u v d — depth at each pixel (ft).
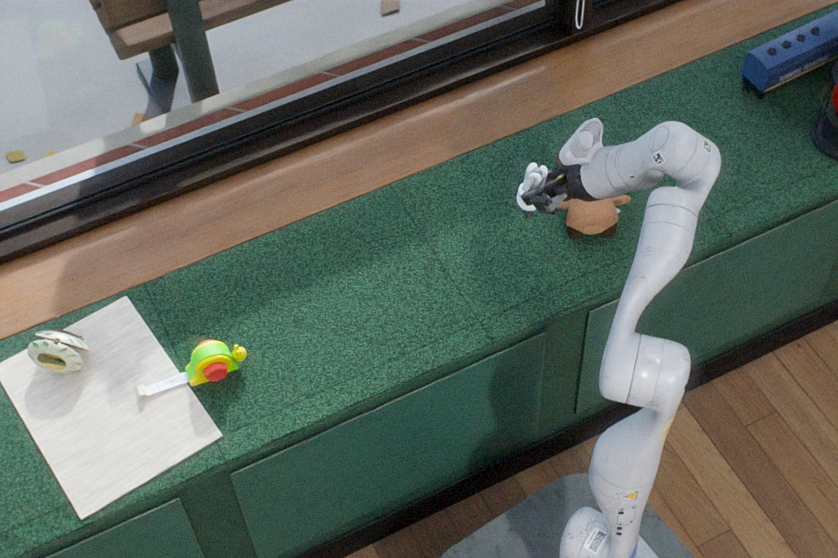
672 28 8.528
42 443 6.727
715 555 8.251
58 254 7.515
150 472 6.602
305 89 8.408
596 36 8.505
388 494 7.948
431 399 7.291
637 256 5.355
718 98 8.123
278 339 7.099
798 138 7.893
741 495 8.503
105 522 6.513
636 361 5.092
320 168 7.866
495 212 7.609
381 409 7.100
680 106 8.091
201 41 8.460
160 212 7.689
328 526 7.880
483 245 7.460
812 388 8.989
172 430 6.750
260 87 8.446
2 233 7.517
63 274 7.423
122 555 6.936
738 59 8.330
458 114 8.110
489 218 7.582
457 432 7.763
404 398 7.132
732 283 8.039
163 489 6.556
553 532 7.324
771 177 7.708
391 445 7.478
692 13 8.611
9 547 6.385
